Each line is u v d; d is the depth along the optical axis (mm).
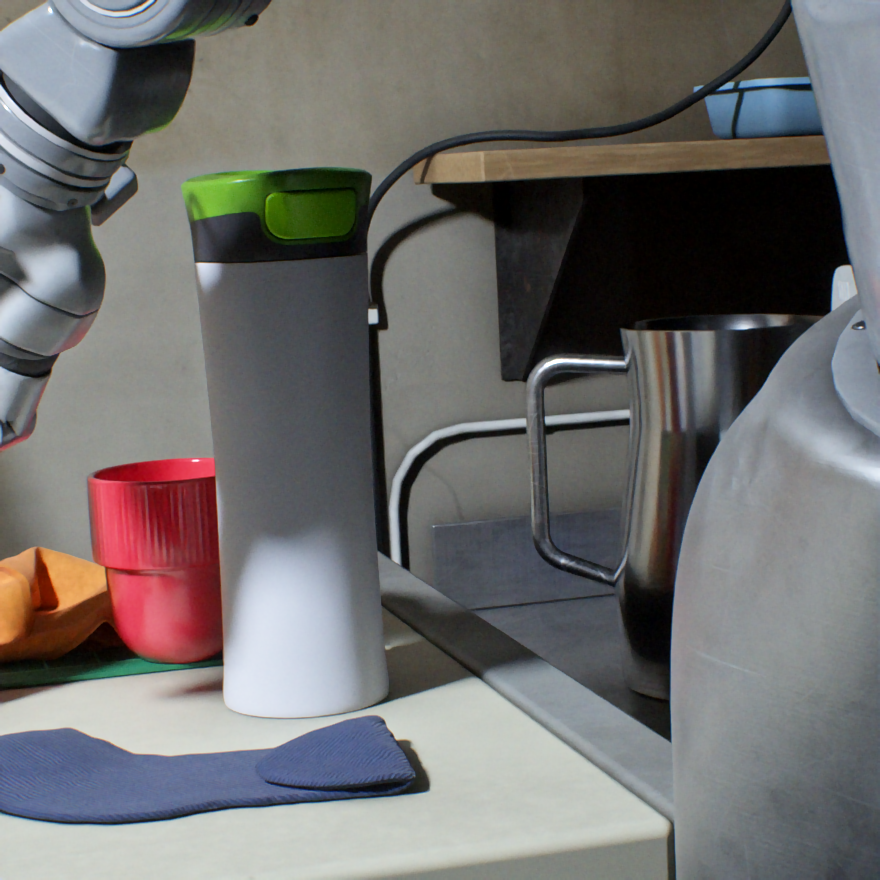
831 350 498
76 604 1102
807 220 1476
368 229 1370
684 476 1137
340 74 1378
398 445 1415
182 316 1367
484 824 752
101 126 758
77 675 1001
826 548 461
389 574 1219
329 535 908
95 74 749
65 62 753
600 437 1452
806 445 465
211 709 936
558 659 1270
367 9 1378
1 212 784
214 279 899
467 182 1268
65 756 835
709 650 509
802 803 483
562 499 1450
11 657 1027
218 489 925
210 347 910
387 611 1126
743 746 498
